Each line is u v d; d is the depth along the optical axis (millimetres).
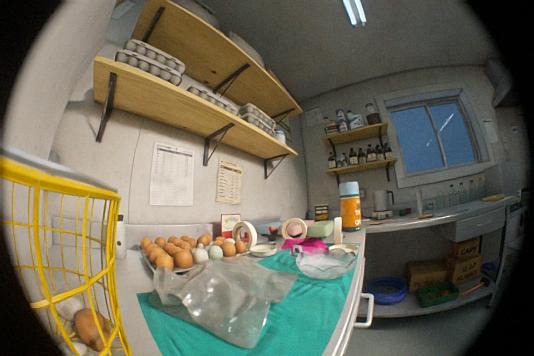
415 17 386
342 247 441
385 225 719
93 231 273
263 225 811
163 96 399
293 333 123
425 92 909
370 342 464
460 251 435
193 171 661
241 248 434
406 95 1069
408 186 1044
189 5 324
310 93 1779
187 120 564
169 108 467
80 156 269
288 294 223
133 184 438
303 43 1057
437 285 466
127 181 420
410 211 939
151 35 363
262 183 1074
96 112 312
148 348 62
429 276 560
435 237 778
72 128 234
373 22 658
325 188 1609
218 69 659
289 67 1371
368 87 1377
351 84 1516
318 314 155
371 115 1211
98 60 168
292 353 89
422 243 860
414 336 299
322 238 622
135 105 401
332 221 783
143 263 292
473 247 334
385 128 1133
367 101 1386
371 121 1213
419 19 377
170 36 405
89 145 299
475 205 357
